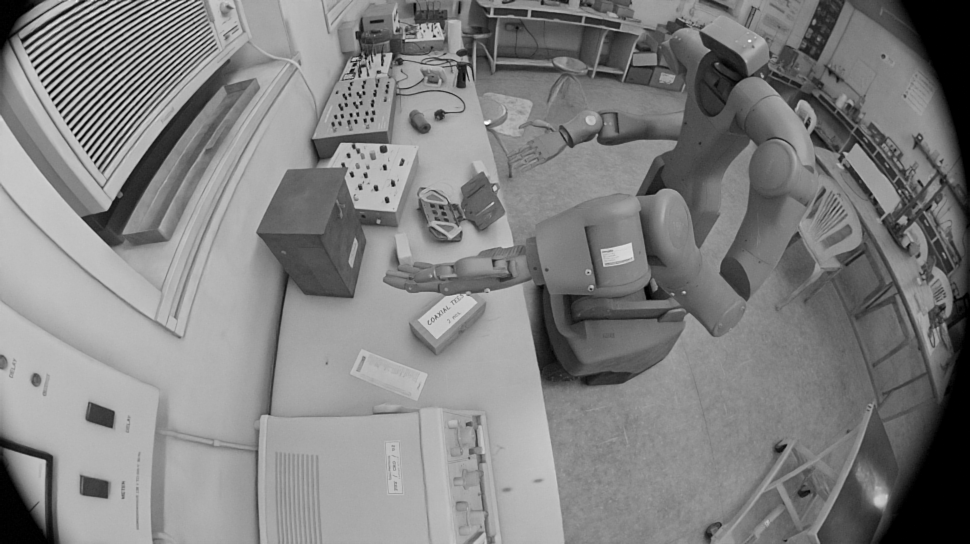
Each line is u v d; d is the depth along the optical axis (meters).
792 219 0.347
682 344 1.430
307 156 0.976
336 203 0.625
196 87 0.477
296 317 0.719
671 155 0.678
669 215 0.307
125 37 0.280
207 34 0.497
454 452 0.370
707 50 0.466
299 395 0.616
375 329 0.713
